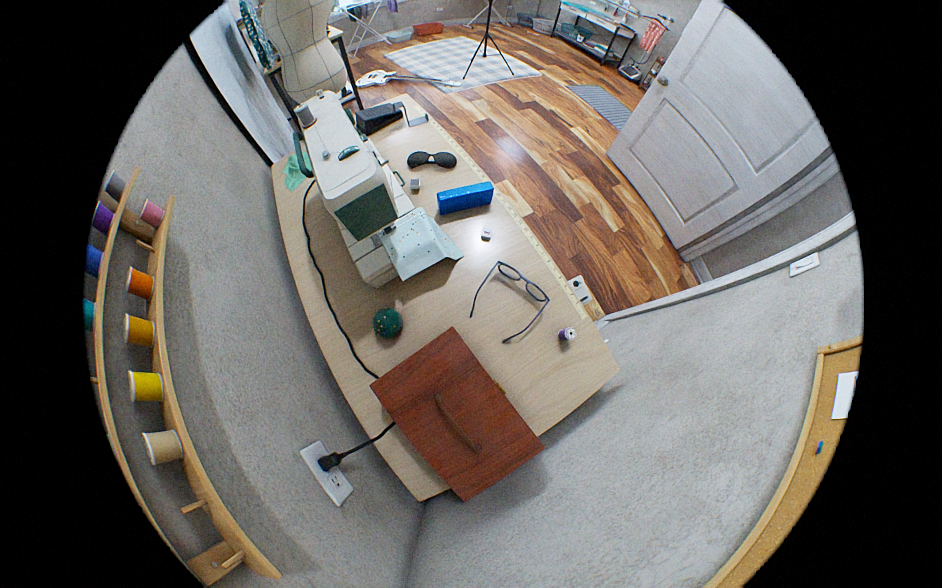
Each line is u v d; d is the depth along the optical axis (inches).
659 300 34.15
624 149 56.12
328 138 11.58
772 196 19.75
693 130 31.78
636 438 13.13
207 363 7.24
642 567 3.82
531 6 81.79
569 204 58.48
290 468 9.22
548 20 87.04
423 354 15.25
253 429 8.41
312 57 16.29
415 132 25.52
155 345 3.15
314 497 9.21
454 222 23.09
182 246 7.00
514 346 21.09
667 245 58.89
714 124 24.84
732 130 21.09
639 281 55.52
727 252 43.43
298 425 12.51
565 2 55.84
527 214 56.90
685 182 43.48
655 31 41.39
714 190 35.93
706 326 17.38
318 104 12.46
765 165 17.42
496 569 8.16
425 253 19.08
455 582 7.81
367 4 45.79
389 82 67.76
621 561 4.92
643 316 35.09
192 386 5.49
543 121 65.41
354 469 14.98
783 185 14.89
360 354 20.13
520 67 74.37
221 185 12.37
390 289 21.44
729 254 42.95
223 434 6.10
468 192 20.91
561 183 59.80
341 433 16.86
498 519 13.26
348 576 5.81
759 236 30.13
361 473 15.40
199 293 8.18
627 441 13.56
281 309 18.10
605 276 55.01
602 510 9.11
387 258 18.53
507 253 22.75
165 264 5.29
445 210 22.46
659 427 12.26
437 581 8.17
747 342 10.23
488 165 59.43
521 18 94.33
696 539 3.14
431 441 14.14
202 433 4.78
